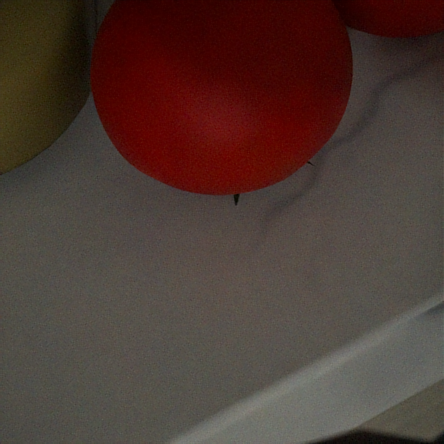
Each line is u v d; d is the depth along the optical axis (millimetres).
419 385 280
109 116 268
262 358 260
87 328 273
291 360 259
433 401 357
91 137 312
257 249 280
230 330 266
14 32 292
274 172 266
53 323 275
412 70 310
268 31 256
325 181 290
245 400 254
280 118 256
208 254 281
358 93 308
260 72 253
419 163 289
